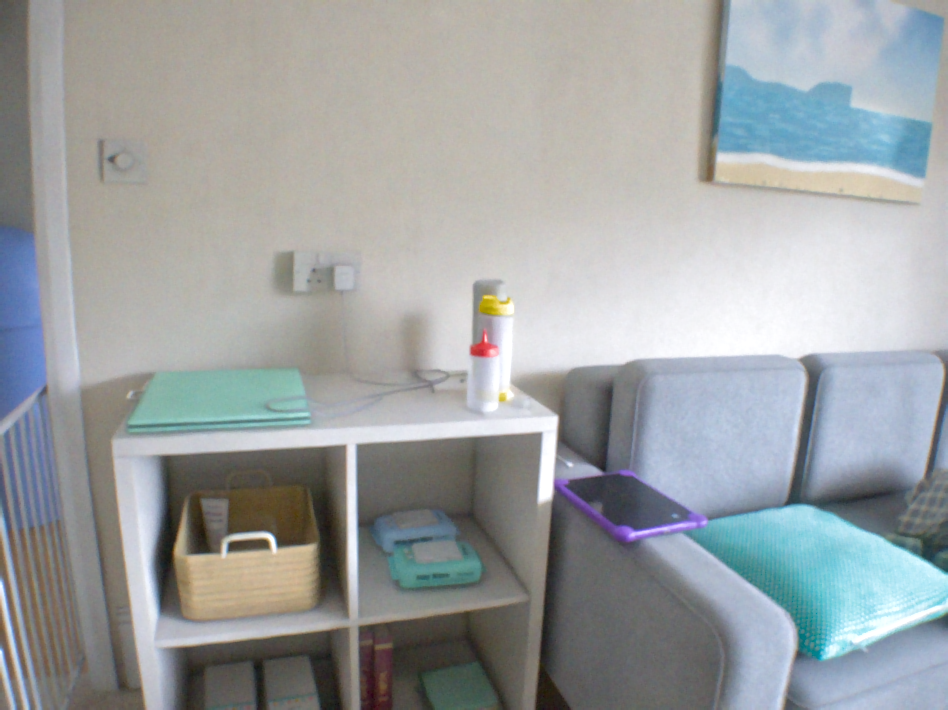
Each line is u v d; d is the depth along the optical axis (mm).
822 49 1688
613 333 1723
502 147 1524
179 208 1339
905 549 1322
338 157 1417
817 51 1684
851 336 1993
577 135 1574
